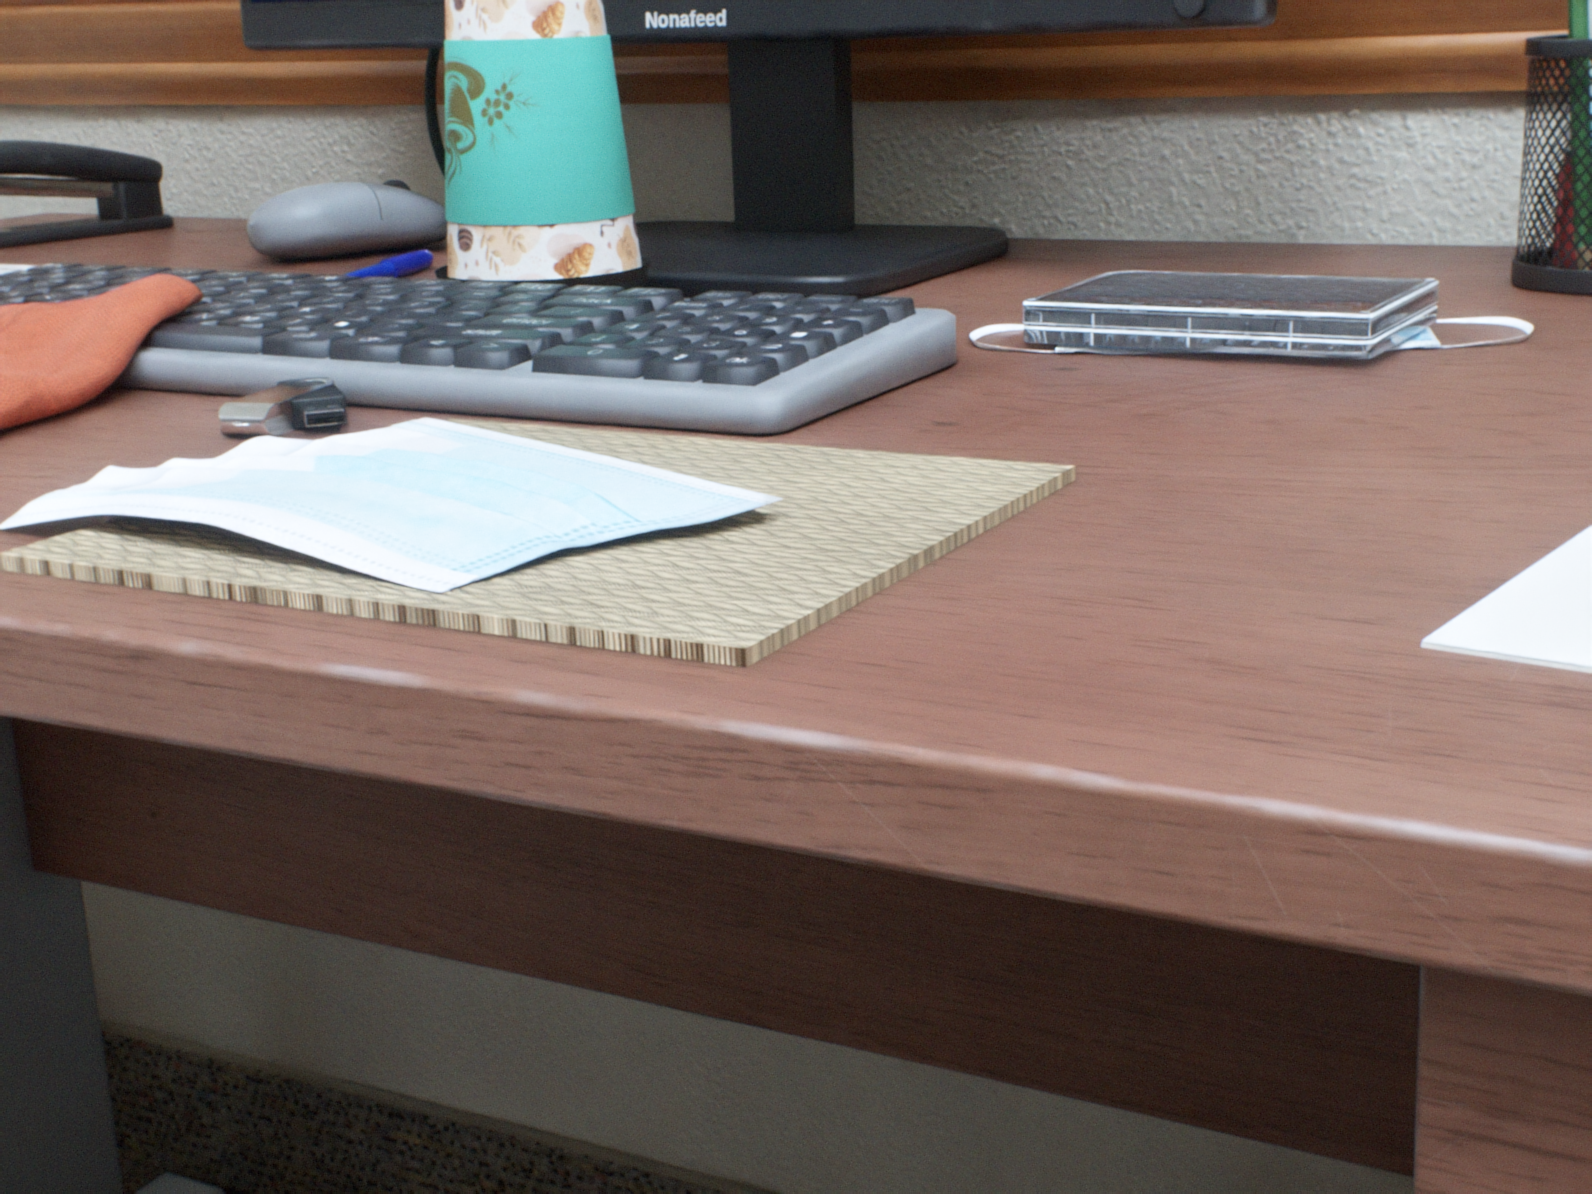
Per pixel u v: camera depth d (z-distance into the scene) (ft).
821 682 1.363
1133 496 1.817
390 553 1.621
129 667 1.532
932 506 1.753
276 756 1.486
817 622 1.479
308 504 1.699
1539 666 1.341
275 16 3.573
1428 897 1.109
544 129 2.785
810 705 1.320
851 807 1.266
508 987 4.772
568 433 2.103
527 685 1.380
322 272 3.542
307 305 2.644
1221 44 3.425
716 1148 4.602
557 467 1.894
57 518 1.795
